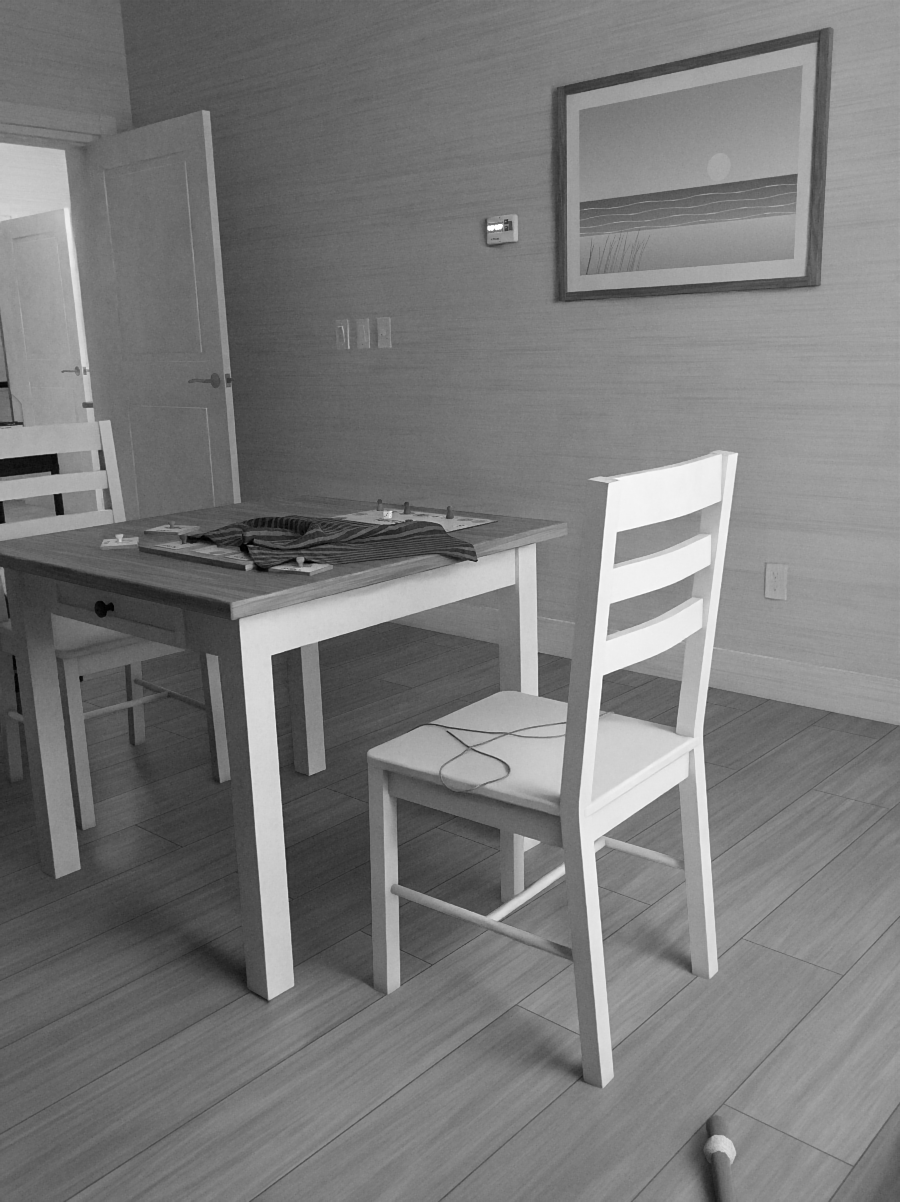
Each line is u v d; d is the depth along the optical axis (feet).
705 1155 5.119
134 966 6.929
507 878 7.477
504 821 5.752
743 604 11.510
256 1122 5.513
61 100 15.971
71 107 16.093
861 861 7.966
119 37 16.504
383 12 13.177
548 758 6.070
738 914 7.298
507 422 13.123
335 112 14.002
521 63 12.040
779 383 10.786
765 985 6.509
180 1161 5.274
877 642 10.638
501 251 12.699
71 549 7.393
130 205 15.825
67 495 26.166
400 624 14.975
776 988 6.477
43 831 8.085
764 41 10.259
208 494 15.862
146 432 16.691
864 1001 6.332
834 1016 6.203
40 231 24.663
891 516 10.314
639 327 11.694
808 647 11.120
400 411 14.259
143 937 7.263
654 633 5.603
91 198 16.658
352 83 13.718
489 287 12.914
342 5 13.582
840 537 10.678
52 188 26.649
